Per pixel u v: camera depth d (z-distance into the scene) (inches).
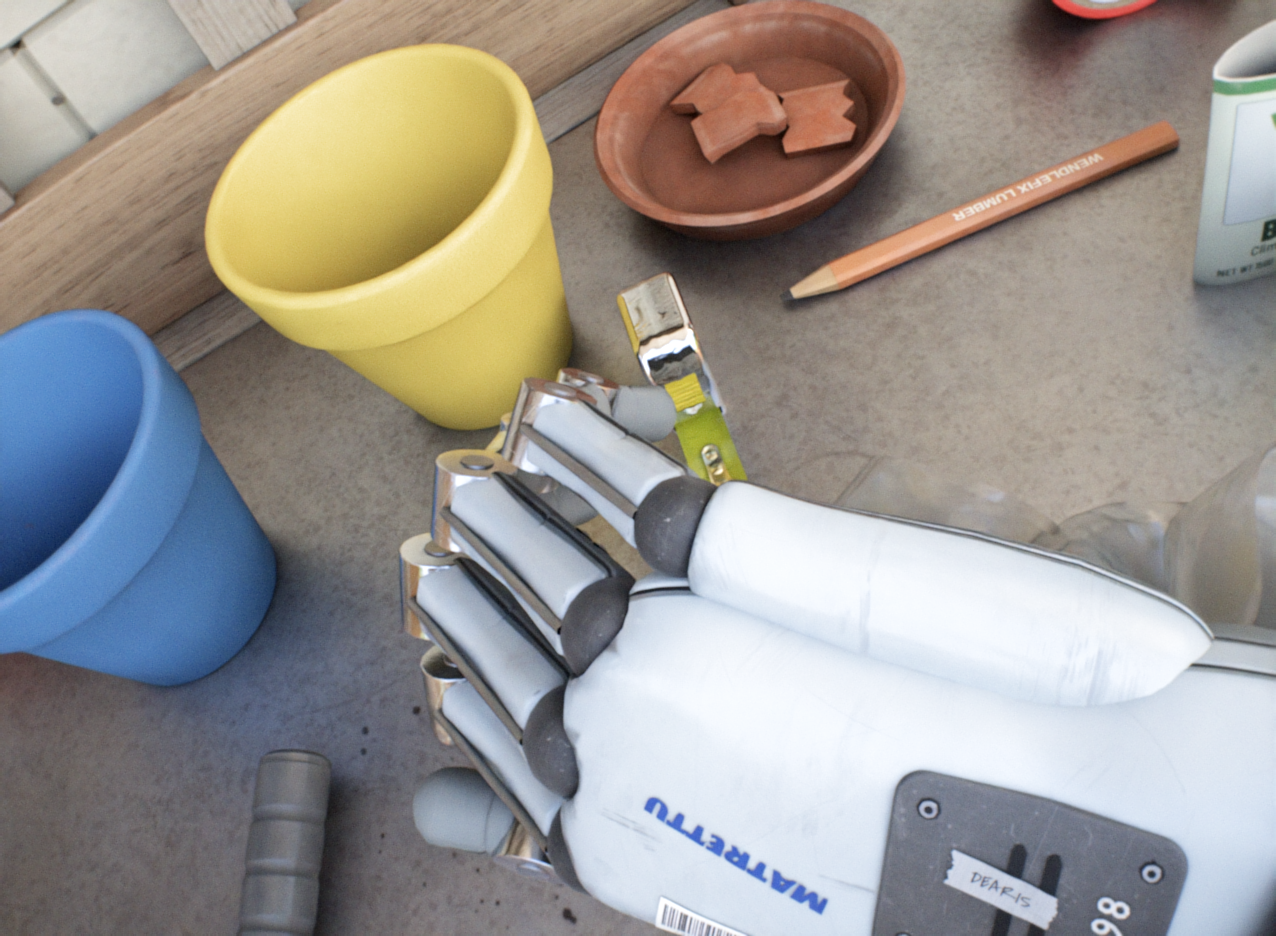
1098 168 17.69
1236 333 15.79
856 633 6.42
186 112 19.98
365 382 20.40
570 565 7.58
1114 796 5.87
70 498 18.28
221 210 16.59
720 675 6.60
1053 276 17.21
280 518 19.30
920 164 19.18
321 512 19.10
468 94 17.25
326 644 17.66
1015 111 19.17
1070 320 16.72
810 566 6.45
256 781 15.45
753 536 6.55
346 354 16.53
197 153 20.62
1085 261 17.18
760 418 17.45
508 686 7.92
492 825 9.28
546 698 7.60
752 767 6.61
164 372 15.30
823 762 6.43
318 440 19.99
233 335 22.20
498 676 8.08
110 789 17.44
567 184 21.55
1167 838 5.72
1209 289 16.28
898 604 6.31
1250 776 5.64
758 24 21.10
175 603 16.07
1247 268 15.90
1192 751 5.77
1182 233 16.92
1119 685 6.01
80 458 18.10
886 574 6.35
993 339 16.94
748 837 6.78
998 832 6.11
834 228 19.00
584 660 7.08
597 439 7.70
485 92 16.90
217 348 22.21
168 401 15.07
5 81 19.76
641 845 7.18
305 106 17.51
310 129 17.71
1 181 19.67
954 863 6.24
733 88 20.64
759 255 19.19
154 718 17.90
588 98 22.70
